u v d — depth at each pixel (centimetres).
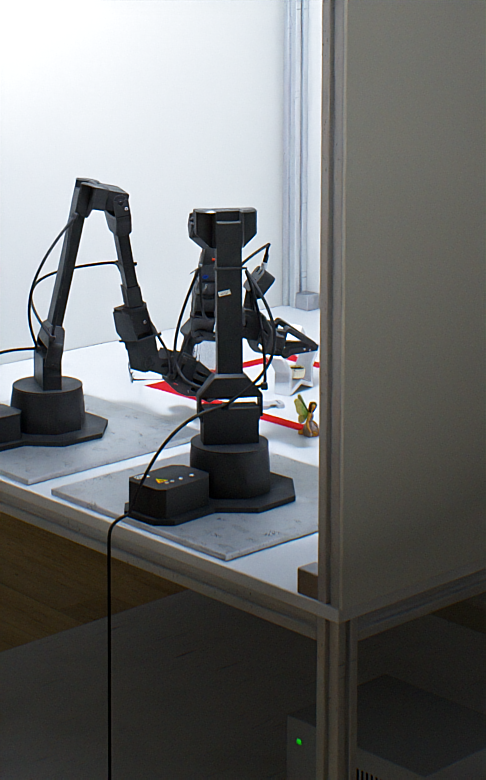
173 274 414.8
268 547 279.4
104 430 334.1
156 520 285.7
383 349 257.1
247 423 299.3
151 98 407.0
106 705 363.6
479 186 268.3
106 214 337.2
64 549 514.6
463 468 270.3
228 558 273.9
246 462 295.2
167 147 411.1
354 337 253.0
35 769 337.4
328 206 252.5
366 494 256.8
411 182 258.5
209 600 416.4
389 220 256.1
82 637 396.2
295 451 326.3
